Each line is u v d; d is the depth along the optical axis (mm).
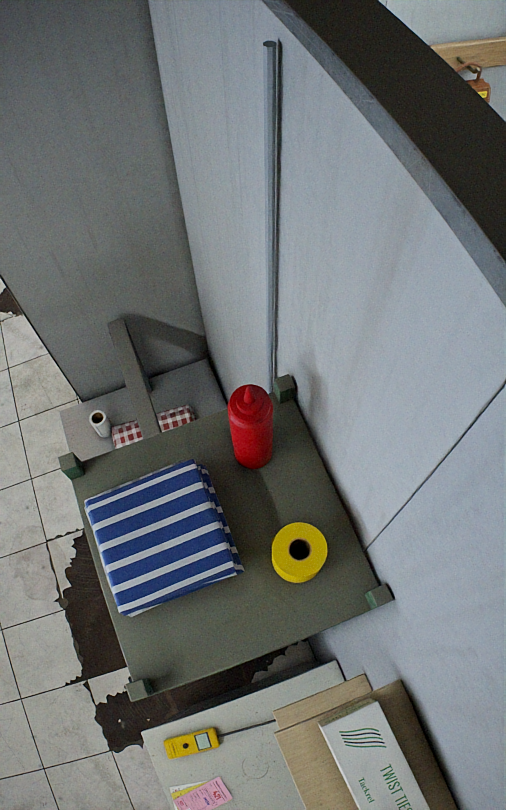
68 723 2157
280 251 660
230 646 706
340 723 719
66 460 778
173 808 1332
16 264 1295
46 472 2656
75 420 1897
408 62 341
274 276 729
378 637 877
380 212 380
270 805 1335
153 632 714
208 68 662
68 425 1890
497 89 1349
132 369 1510
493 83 1324
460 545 441
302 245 573
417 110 317
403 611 677
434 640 589
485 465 360
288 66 428
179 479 749
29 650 2293
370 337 484
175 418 1852
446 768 713
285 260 653
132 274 1498
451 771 691
